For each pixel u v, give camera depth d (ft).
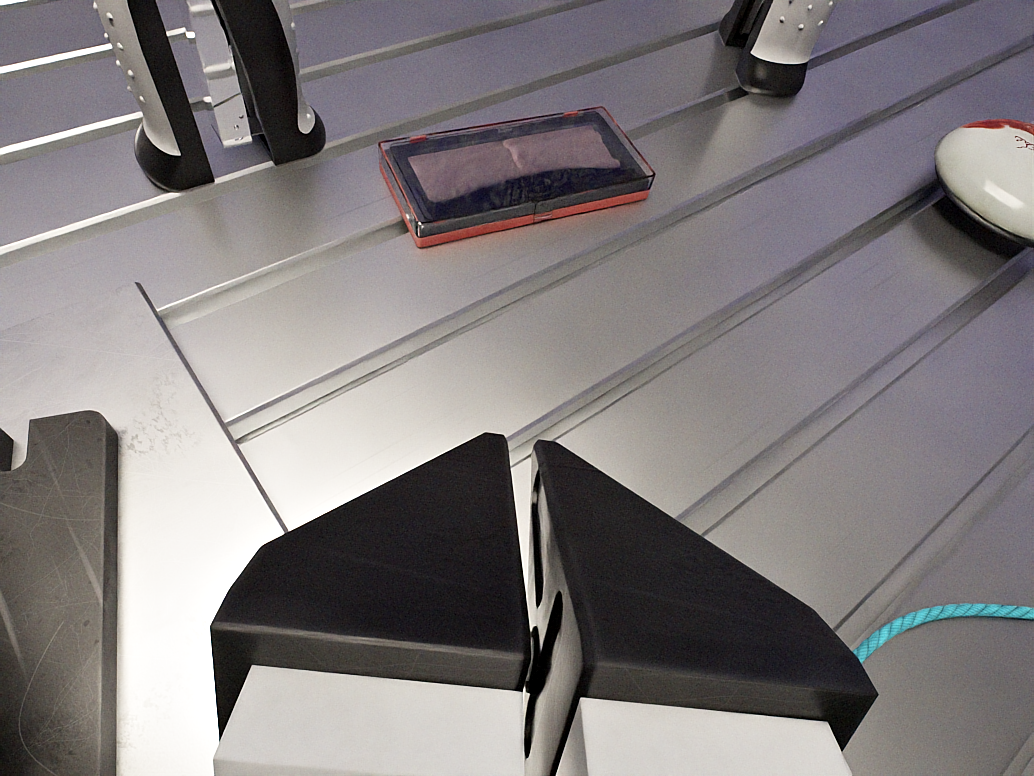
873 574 0.731
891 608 0.733
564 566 0.230
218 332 0.789
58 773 0.474
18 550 0.552
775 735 0.182
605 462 0.763
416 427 0.755
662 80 1.217
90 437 0.614
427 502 0.258
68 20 1.078
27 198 0.862
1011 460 0.893
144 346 0.709
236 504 0.628
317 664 0.175
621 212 1.003
